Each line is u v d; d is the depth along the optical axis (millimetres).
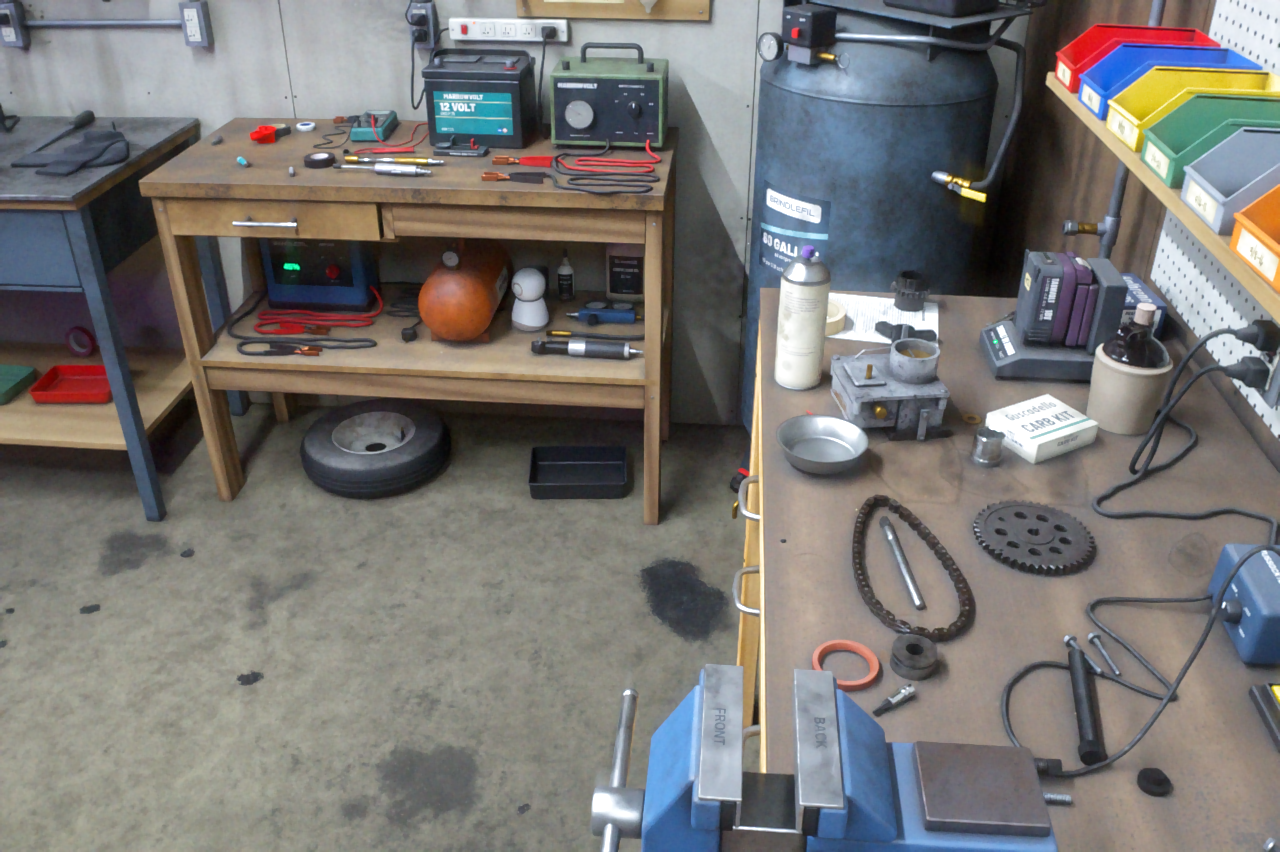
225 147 2679
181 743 2196
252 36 2811
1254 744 958
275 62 2841
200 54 2846
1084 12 2204
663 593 2621
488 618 2539
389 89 2854
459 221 2474
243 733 2222
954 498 1294
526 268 2824
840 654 1062
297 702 2300
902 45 2154
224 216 2498
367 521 2867
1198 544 1216
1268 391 1244
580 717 2272
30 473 3052
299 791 2095
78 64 2884
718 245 3000
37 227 2458
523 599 2599
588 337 2835
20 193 2387
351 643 2461
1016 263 2670
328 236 2502
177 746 2189
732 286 3058
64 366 3061
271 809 2057
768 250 2453
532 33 2718
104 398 2938
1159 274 1703
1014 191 2716
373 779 2124
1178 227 1636
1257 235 920
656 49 2746
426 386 2714
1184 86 1294
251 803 2068
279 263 2906
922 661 1024
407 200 2427
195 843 1986
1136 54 1406
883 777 757
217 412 2825
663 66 2621
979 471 1344
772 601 1130
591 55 2767
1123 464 1360
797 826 707
